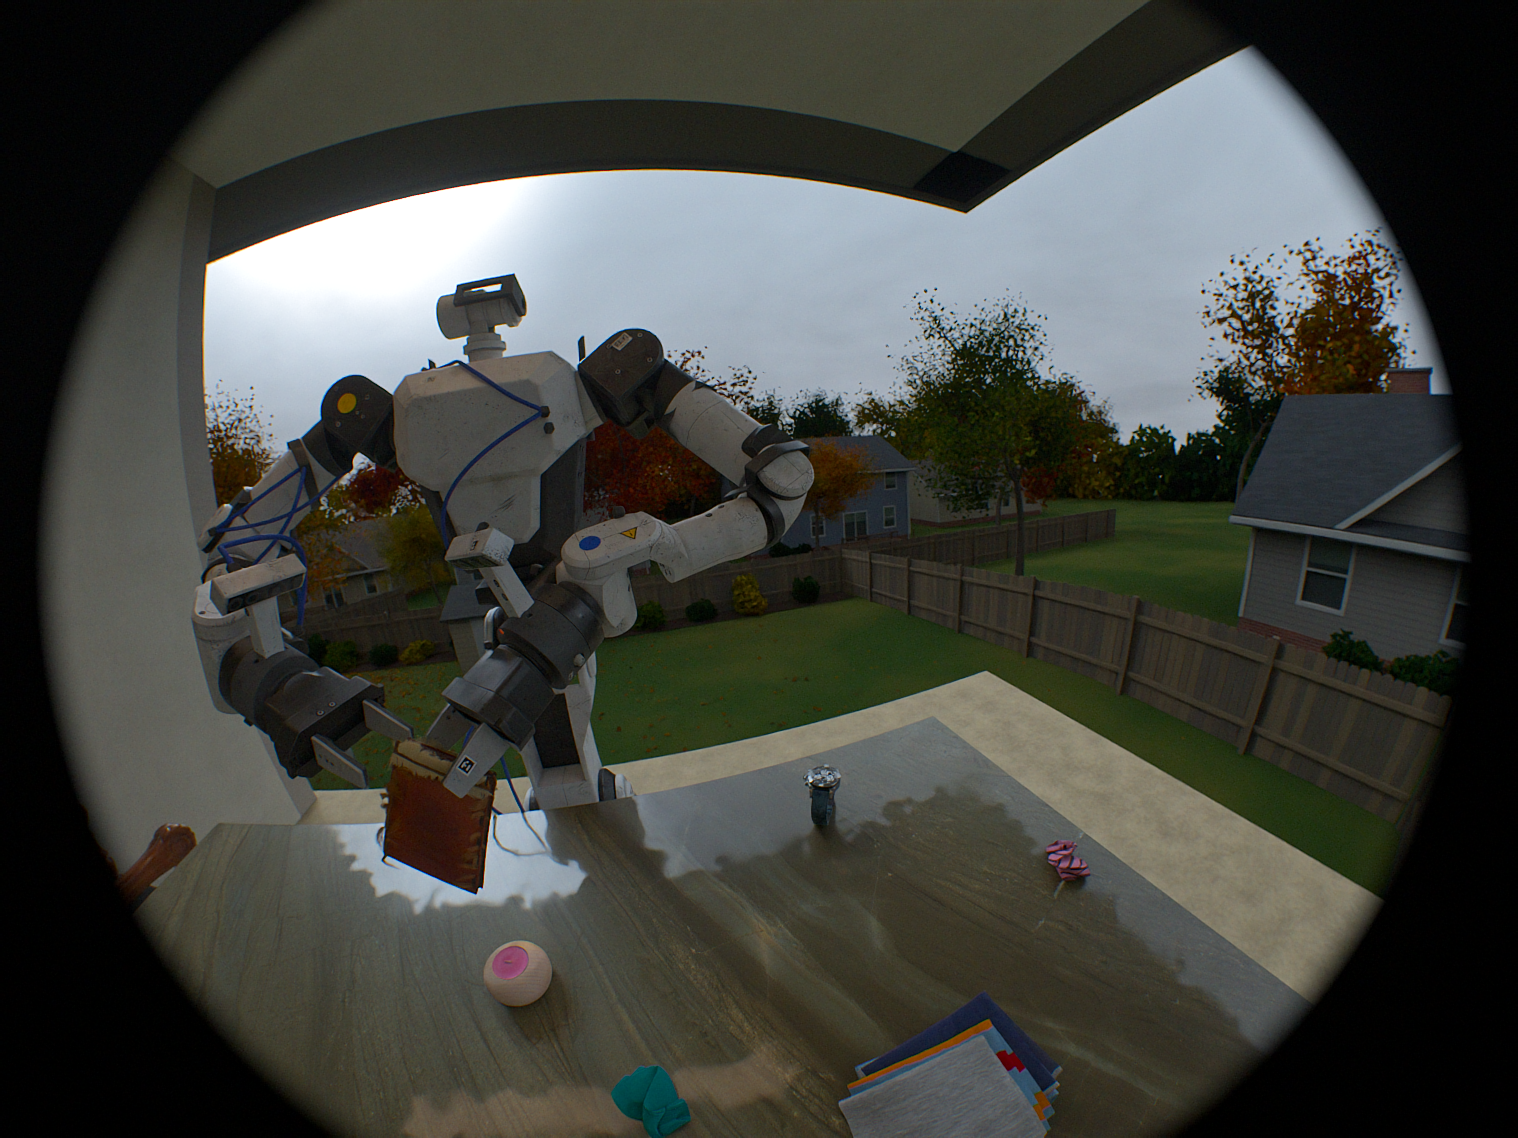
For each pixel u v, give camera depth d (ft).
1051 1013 0.753
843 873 1.464
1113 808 3.617
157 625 2.370
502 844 1.636
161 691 2.284
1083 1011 0.721
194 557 2.985
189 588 2.876
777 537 1.787
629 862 1.582
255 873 1.112
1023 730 5.388
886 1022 0.864
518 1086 0.658
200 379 2.950
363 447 1.525
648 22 2.699
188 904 0.794
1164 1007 0.622
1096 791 3.937
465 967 1.012
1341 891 1.465
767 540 1.807
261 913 0.936
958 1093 0.578
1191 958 0.717
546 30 2.521
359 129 2.868
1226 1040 0.440
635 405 1.924
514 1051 0.760
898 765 2.071
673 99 3.972
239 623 0.907
